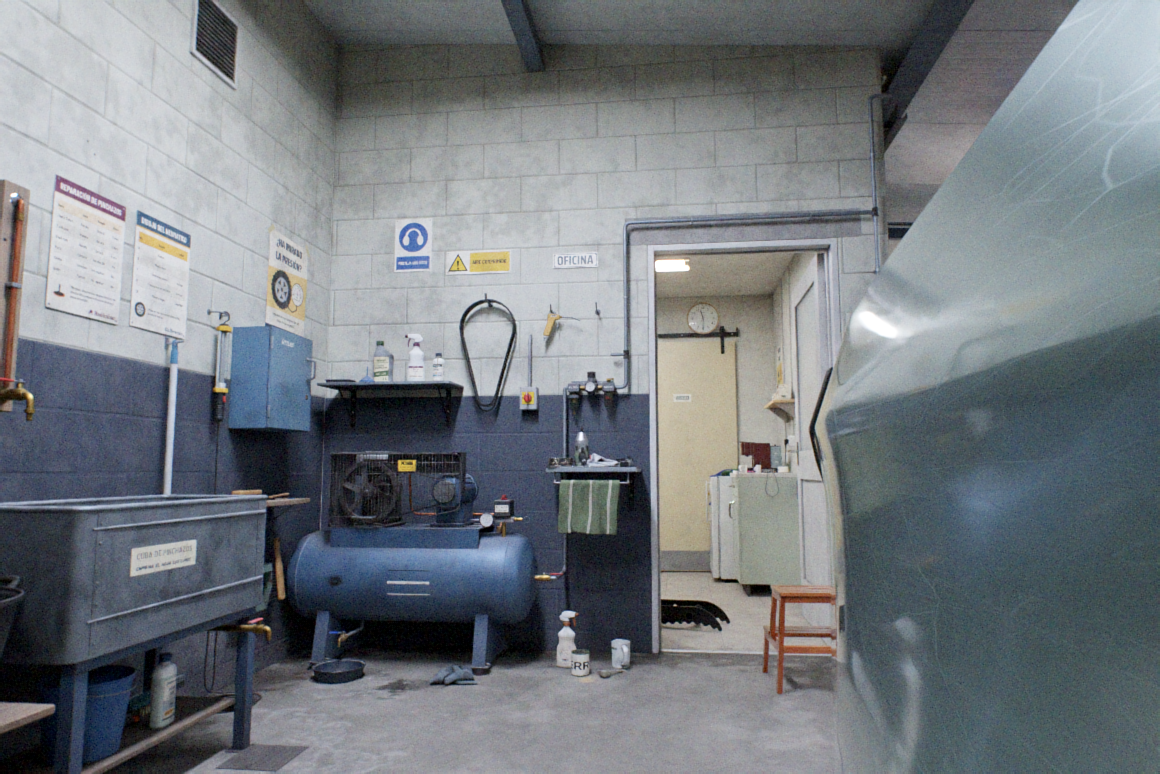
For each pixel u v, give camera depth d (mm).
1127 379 108
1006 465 158
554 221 4003
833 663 496
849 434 316
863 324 337
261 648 3407
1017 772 158
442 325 4020
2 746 2103
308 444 3867
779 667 3042
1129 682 119
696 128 3961
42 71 2272
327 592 3431
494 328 3981
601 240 3959
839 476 361
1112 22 142
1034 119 172
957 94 4310
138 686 2632
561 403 3891
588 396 3877
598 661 3543
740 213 3879
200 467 2992
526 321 3965
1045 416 136
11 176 2160
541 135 4066
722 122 3946
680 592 5516
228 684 3154
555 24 3926
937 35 3565
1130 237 107
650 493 3809
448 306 4026
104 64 2520
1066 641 139
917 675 242
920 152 5093
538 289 3973
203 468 3010
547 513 3838
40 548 1771
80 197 2404
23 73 2206
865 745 311
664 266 5546
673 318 6892
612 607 3746
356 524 3556
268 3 3550
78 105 2408
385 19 4002
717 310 6804
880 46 3897
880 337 283
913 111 4545
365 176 4170
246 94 3355
